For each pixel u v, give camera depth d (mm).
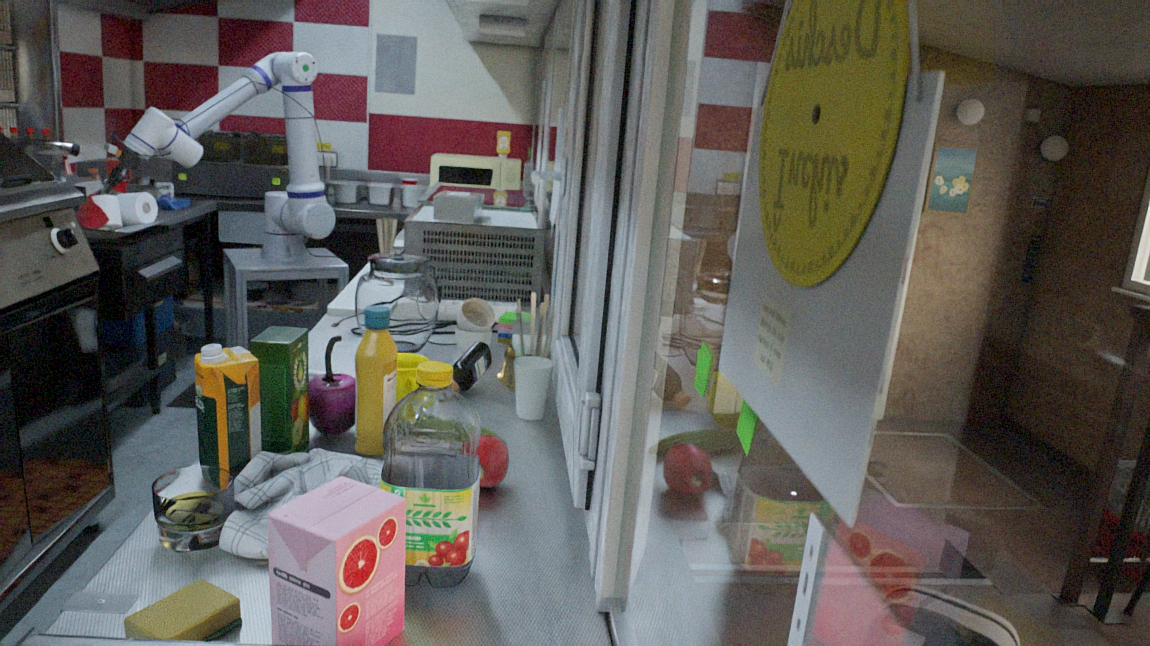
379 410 1241
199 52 4167
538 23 3248
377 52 4249
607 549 883
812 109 346
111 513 2479
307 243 4482
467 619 874
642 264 802
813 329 333
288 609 765
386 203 4073
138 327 3259
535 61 4329
